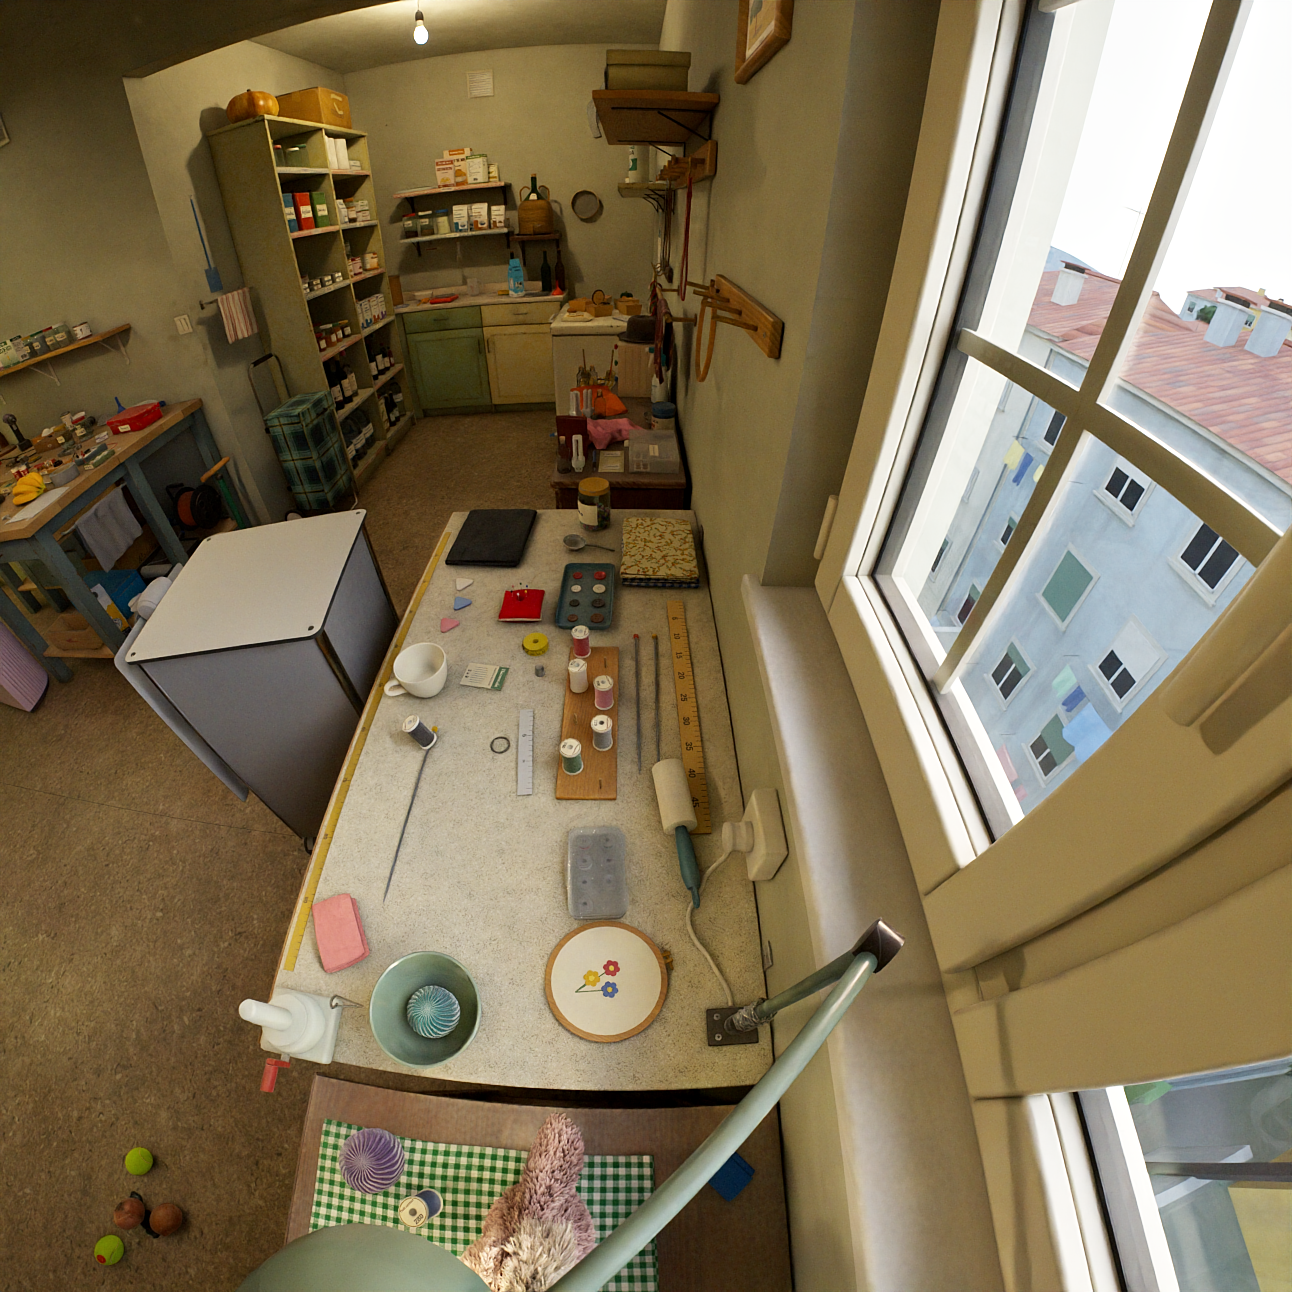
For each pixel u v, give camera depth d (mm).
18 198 1144
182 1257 600
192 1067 915
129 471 1636
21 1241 501
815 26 310
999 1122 214
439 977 547
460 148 2709
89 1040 889
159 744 1621
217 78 1377
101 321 1621
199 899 1241
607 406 1740
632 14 1823
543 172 2871
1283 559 86
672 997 558
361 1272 123
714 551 1039
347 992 536
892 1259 204
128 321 1652
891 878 401
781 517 601
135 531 1682
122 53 912
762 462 650
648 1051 513
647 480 1352
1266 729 117
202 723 941
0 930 1023
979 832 326
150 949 1108
